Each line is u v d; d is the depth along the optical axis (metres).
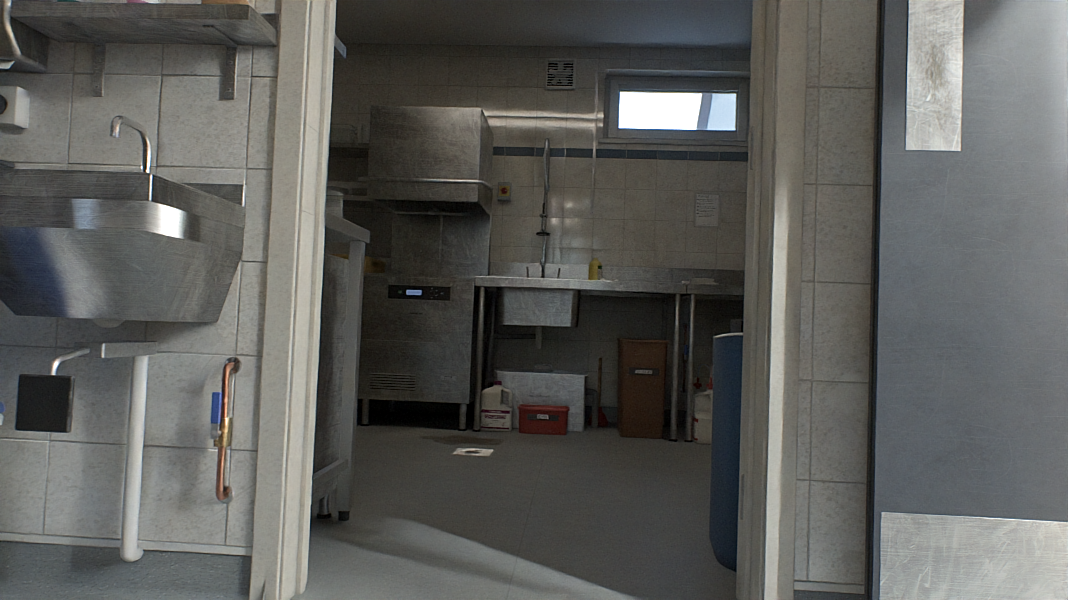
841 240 1.527
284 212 1.598
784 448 1.509
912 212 1.397
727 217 4.861
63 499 1.611
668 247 4.878
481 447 3.695
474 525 2.271
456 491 2.716
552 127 4.962
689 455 3.704
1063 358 1.368
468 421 4.645
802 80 1.538
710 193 4.866
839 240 1.527
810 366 1.520
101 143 1.639
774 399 1.515
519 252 4.940
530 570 1.876
